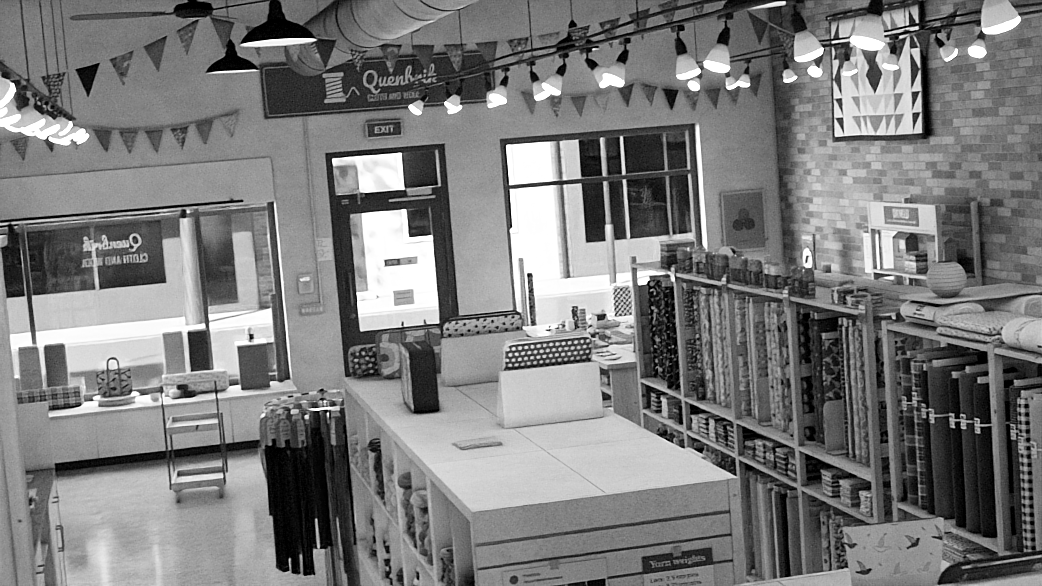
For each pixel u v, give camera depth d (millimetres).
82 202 15158
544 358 5908
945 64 13064
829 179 15454
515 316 7017
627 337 13678
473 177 15962
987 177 12597
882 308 7425
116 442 14874
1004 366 6369
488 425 5980
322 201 15656
